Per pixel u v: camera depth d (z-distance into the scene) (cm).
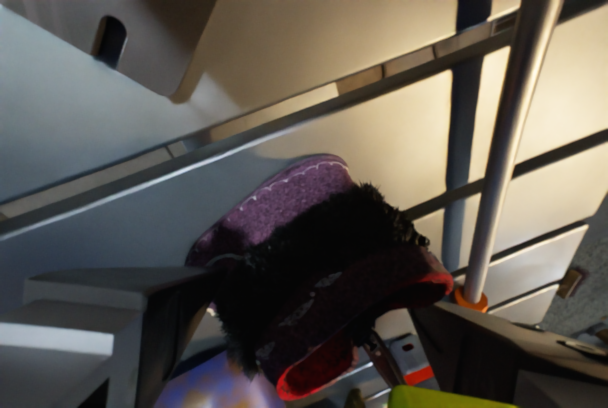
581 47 15.2
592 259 208.5
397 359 26.4
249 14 10.4
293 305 9.1
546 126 17.6
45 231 12.7
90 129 11.0
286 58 11.5
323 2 10.8
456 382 7.0
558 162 19.9
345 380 30.3
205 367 18.3
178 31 9.4
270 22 10.7
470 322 6.7
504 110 13.9
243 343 10.2
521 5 11.7
